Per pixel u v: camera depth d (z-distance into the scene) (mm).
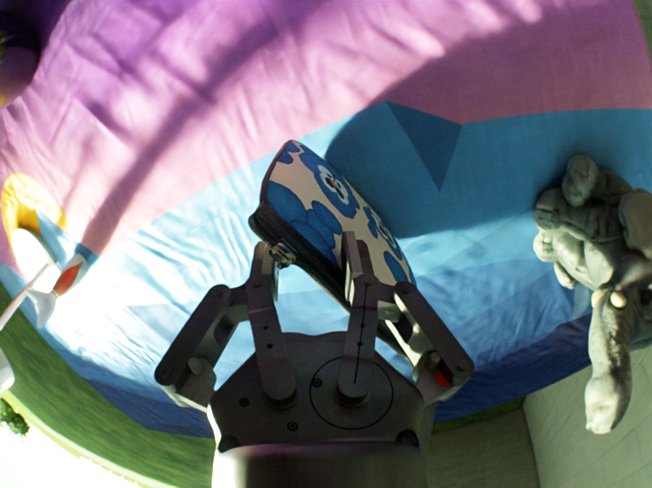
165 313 458
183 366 109
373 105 267
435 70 240
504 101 243
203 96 272
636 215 164
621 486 316
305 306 414
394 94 258
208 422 714
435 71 240
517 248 334
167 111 281
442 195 309
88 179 332
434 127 271
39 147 304
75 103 271
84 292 466
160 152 308
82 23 210
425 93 254
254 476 63
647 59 139
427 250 348
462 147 278
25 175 333
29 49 188
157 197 340
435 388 111
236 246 369
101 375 679
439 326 127
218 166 314
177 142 300
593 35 166
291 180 201
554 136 251
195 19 225
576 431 945
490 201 305
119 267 414
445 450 2178
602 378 123
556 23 177
